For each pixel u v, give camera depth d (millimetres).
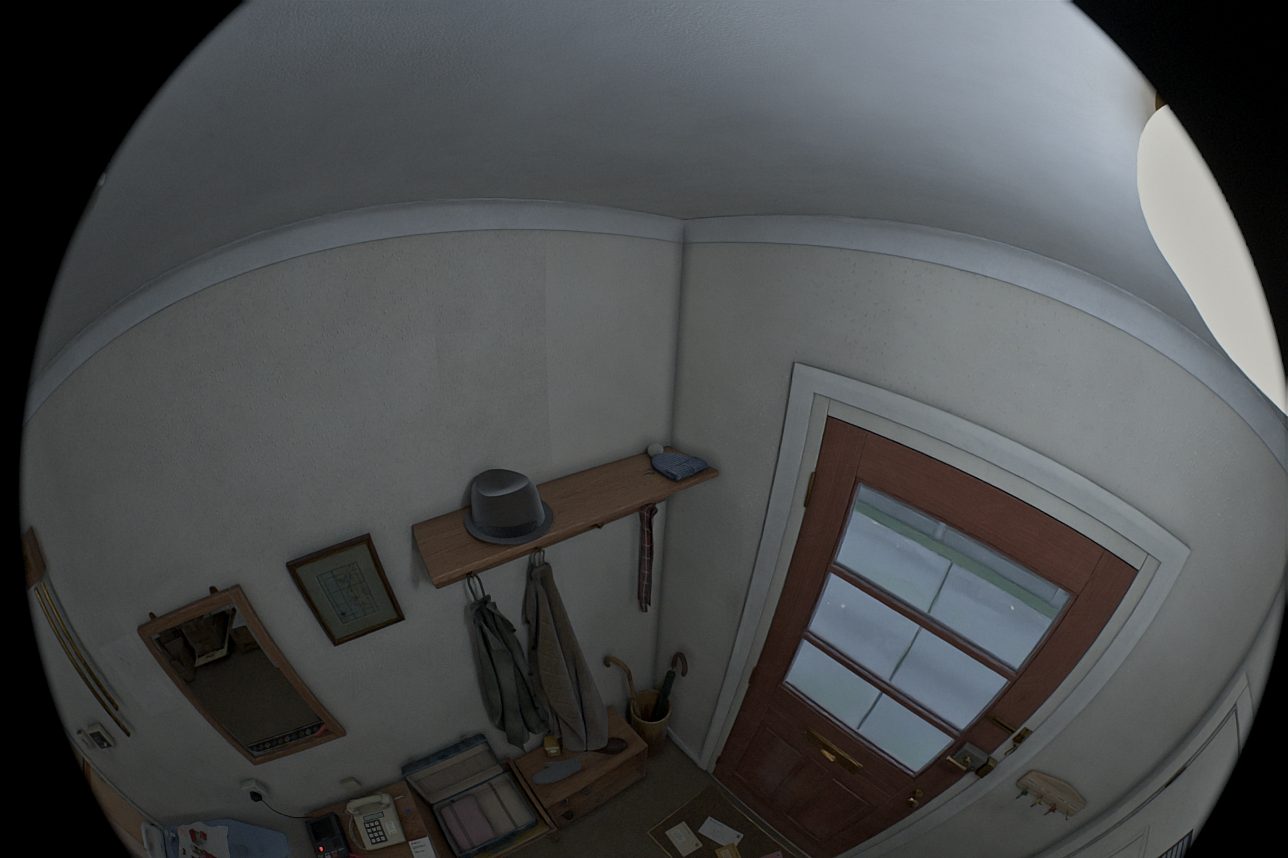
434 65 142
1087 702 422
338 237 494
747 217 807
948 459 681
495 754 1361
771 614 1218
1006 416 557
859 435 839
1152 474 303
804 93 208
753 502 1158
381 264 591
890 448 786
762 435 1064
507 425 956
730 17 119
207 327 362
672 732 2064
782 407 986
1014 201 247
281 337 503
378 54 98
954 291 563
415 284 661
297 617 707
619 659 1609
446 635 1062
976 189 273
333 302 556
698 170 495
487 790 1346
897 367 718
